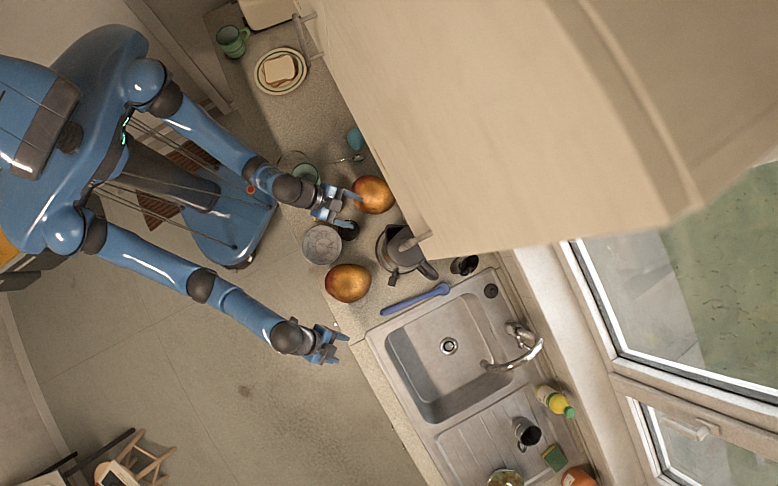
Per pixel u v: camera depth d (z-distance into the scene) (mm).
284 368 2016
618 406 1032
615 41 128
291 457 1961
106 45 718
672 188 125
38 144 528
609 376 991
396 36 297
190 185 1502
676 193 125
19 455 1405
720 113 130
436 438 1181
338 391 2028
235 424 1953
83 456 1813
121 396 1898
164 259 879
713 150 128
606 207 156
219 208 1810
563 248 1014
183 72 1776
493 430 1203
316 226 1159
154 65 761
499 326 1235
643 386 841
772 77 138
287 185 851
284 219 2101
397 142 489
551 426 1216
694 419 651
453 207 390
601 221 164
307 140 1247
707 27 135
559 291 1052
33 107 505
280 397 1996
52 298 1910
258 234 1819
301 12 728
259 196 1834
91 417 1856
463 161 300
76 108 585
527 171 210
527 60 158
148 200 2034
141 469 1854
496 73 189
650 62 128
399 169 563
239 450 1937
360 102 598
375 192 1130
